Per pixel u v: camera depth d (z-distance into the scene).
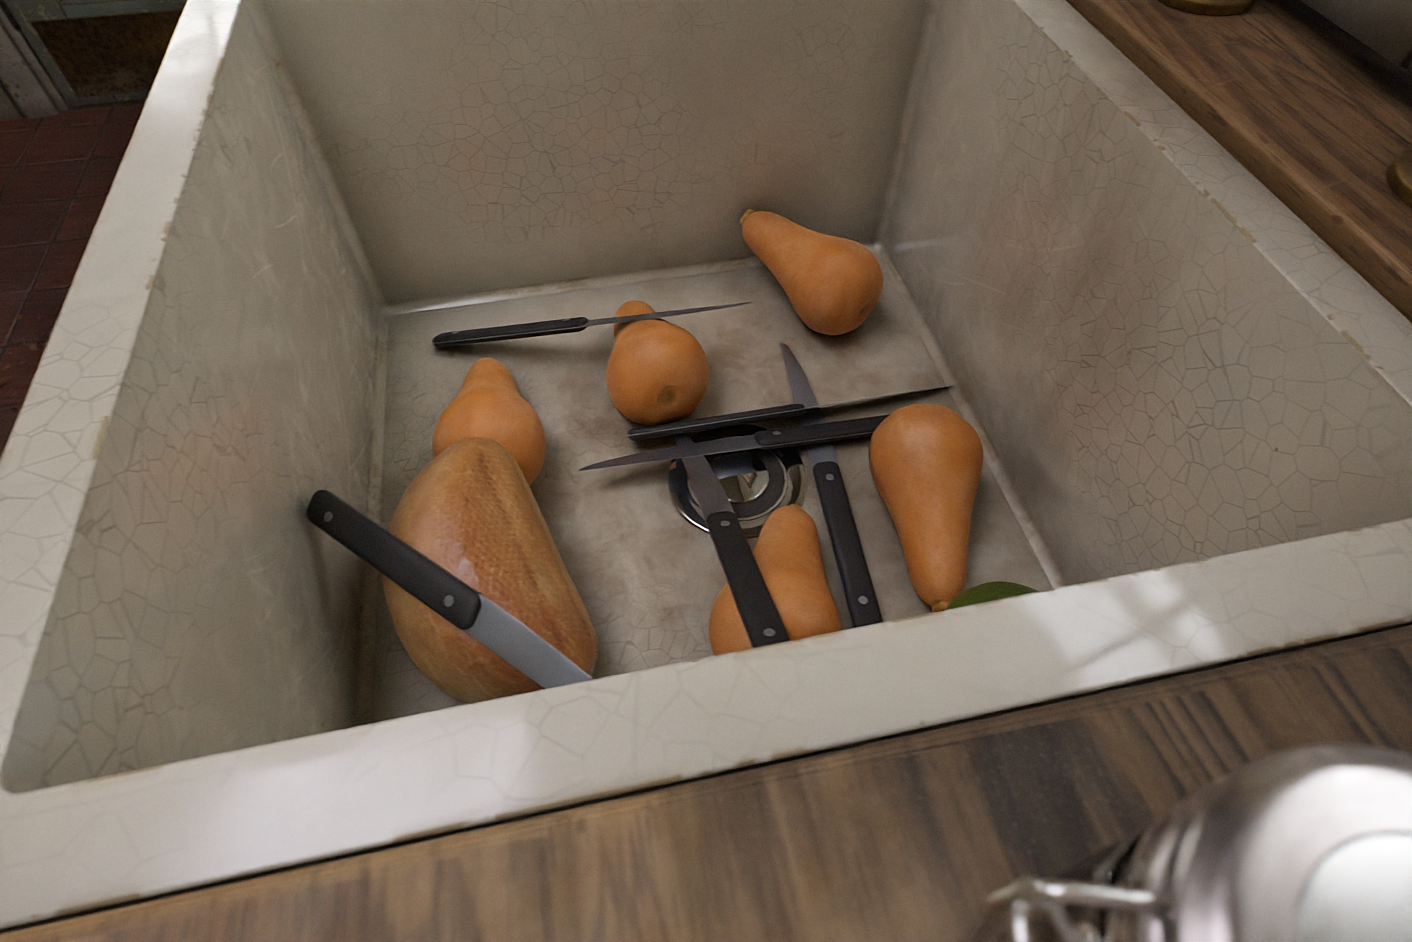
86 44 1.903
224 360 0.335
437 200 0.548
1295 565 0.221
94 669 0.223
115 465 0.249
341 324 0.504
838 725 0.193
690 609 0.458
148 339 0.279
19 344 1.511
